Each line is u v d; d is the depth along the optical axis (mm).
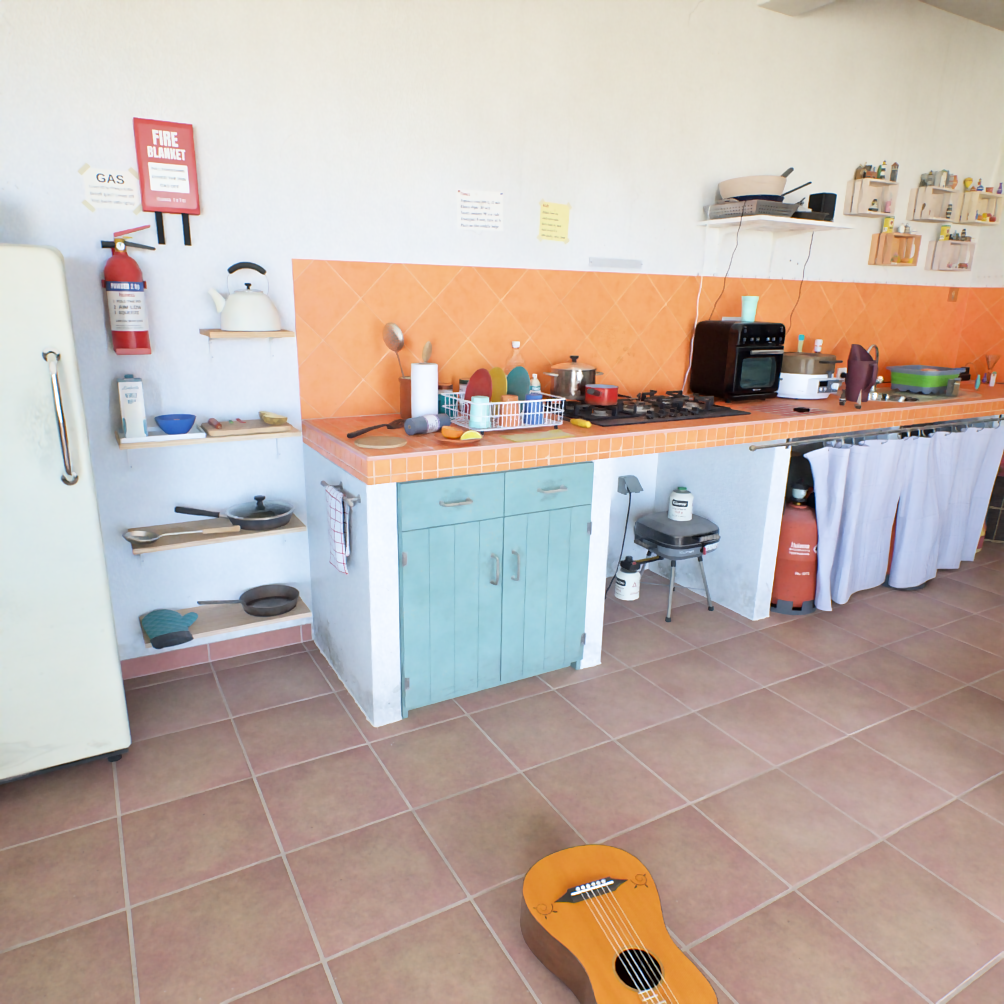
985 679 2854
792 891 1810
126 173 2323
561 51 2950
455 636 2503
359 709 2556
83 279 2340
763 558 3258
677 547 3202
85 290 2350
